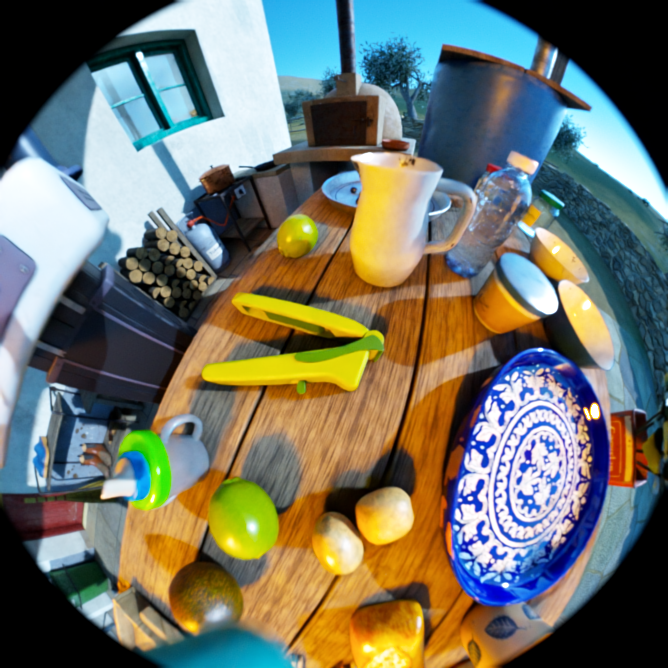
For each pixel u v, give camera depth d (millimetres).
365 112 585
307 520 118
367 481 130
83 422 591
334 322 163
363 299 213
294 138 6690
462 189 105
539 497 77
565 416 105
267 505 103
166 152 649
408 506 94
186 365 197
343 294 219
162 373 292
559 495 68
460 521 91
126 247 746
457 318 190
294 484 134
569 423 100
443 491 105
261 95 909
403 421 155
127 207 629
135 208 684
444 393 156
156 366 273
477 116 181
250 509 91
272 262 260
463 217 130
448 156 328
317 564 95
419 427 146
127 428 872
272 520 95
